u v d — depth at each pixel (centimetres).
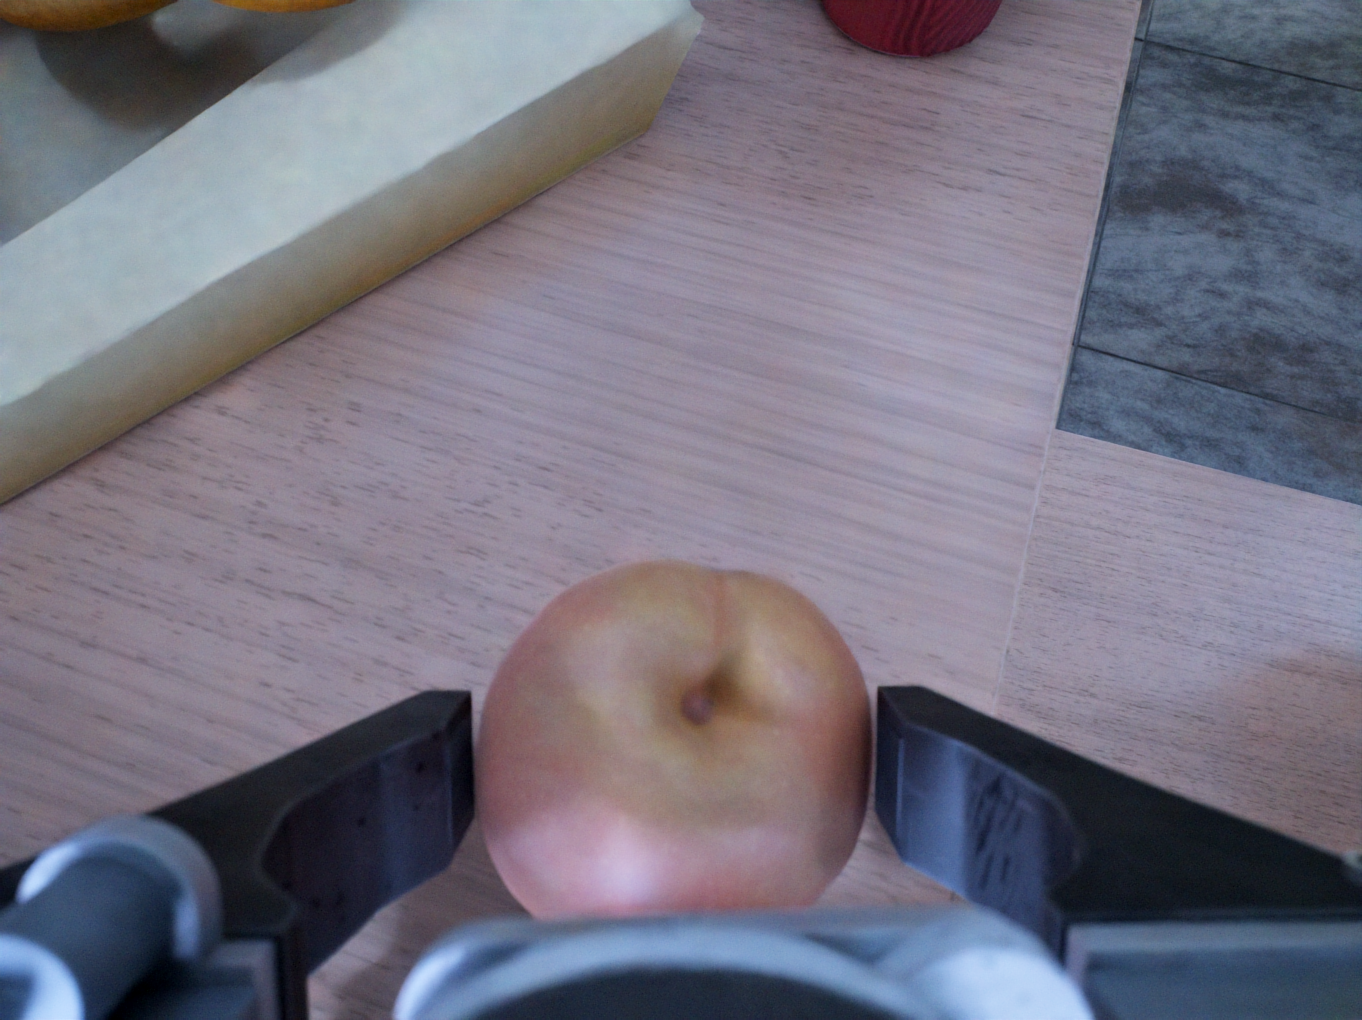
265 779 11.9
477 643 22.0
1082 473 56.5
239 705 21.5
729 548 22.9
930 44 28.8
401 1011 6.3
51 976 6.5
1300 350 112.0
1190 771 49.5
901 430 24.1
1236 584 53.6
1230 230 119.3
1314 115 126.8
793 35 29.9
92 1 23.9
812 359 25.0
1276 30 133.3
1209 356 111.8
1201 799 48.9
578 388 24.8
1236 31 133.3
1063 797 11.2
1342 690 51.1
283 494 23.6
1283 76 129.8
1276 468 105.8
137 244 22.4
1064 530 55.0
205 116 23.7
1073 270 26.1
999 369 24.8
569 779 13.3
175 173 23.0
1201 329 113.4
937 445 24.0
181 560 23.0
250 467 24.0
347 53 23.7
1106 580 53.8
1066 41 29.6
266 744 21.1
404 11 23.9
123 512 23.5
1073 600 53.3
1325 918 8.5
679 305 25.8
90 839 7.6
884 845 20.1
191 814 10.8
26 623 22.4
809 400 24.5
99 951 6.8
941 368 24.9
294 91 23.5
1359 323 113.4
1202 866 9.4
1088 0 30.4
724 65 29.4
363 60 23.6
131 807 20.6
